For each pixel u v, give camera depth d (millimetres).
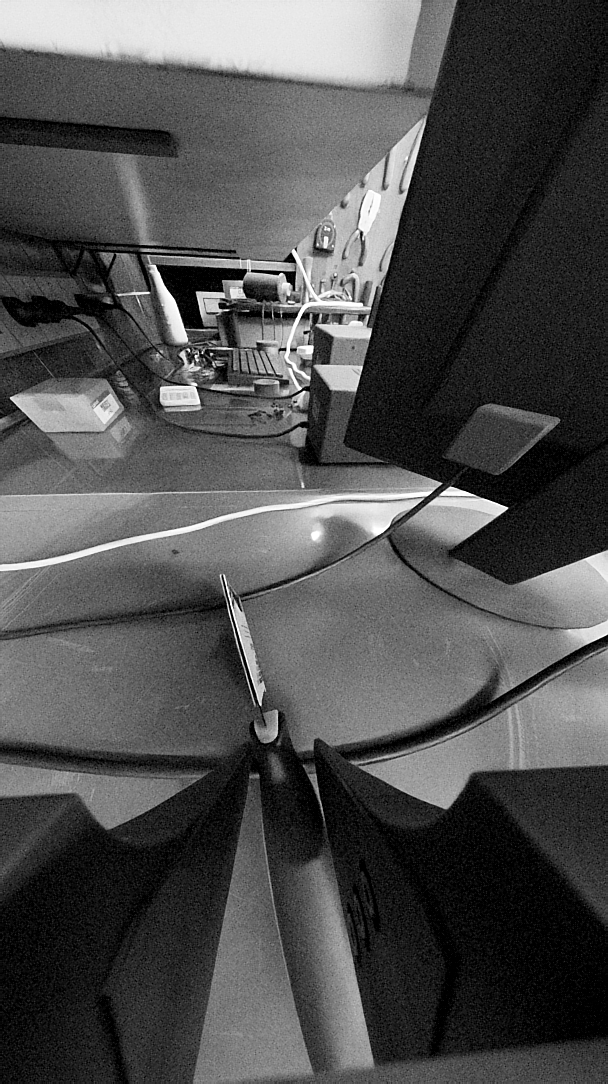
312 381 287
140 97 99
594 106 59
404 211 97
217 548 196
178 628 149
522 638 152
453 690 131
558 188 68
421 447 156
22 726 114
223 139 124
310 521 222
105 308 503
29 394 302
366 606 164
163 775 101
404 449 165
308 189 182
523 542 137
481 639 151
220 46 82
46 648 139
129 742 112
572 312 80
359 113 102
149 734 114
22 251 417
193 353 685
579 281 75
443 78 75
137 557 187
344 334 301
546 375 93
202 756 109
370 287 896
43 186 200
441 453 151
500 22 65
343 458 284
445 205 90
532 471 126
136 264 815
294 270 872
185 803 51
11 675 129
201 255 610
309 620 156
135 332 776
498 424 103
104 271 632
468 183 84
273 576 178
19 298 372
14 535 199
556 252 75
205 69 85
